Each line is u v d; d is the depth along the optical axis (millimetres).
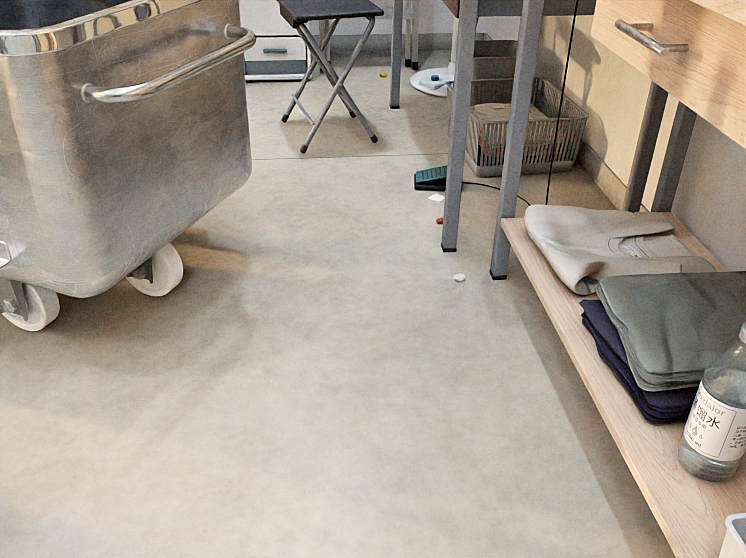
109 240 1352
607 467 1307
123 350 1567
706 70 838
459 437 1364
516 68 1547
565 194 2235
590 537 1180
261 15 2936
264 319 1669
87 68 1204
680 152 1678
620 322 1230
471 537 1177
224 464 1300
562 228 1594
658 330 1187
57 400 1433
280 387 1474
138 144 1368
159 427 1375
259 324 1652
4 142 1211
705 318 1207
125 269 1419
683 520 993
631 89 2048
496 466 1305
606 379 1237
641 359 1142
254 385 1478
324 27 3441
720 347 1146
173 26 1387
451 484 1269
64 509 1212
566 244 1571
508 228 1679
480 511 1221
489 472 1293
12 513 1204
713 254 1680
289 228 2030
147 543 1159
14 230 1322
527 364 1546
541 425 1394
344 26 3448
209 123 1573
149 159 1409
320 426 1383
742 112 774
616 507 1232
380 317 1682
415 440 1356
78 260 1323
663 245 1614
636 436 1125
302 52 3037
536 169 2340
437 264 1881
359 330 1639
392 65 2754
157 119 1404
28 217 1287
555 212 1618
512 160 1642
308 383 1486
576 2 1563
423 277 1828
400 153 2483
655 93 1746
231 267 1855
